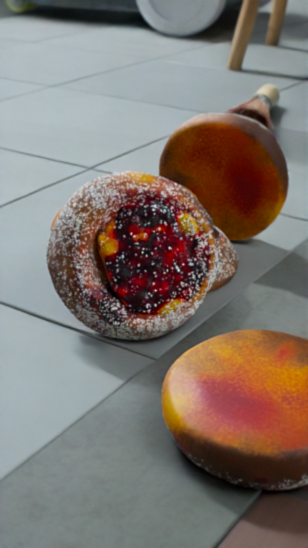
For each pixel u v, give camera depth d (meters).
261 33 1.863
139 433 0.479
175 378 0.473
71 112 1.147
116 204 0.561
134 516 0.414
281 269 0.690
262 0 2.176
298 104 1.231
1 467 0.447
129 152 0.985
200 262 0.561
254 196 0.704
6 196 0.834
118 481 0.439
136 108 1.176
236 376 0.472
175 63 1.495
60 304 0.623
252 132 0.677
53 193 0.846
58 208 0.807
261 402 0.452
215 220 0.732
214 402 0.454
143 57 1.543
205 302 0.632
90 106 1.181
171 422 0.451
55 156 0.959
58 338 0.577
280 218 0.798
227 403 0.452
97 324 0.565
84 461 0.454
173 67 1.460
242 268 0.691
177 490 0.433
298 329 0.597
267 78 1.398
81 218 0.559
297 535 0.405
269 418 0.441
